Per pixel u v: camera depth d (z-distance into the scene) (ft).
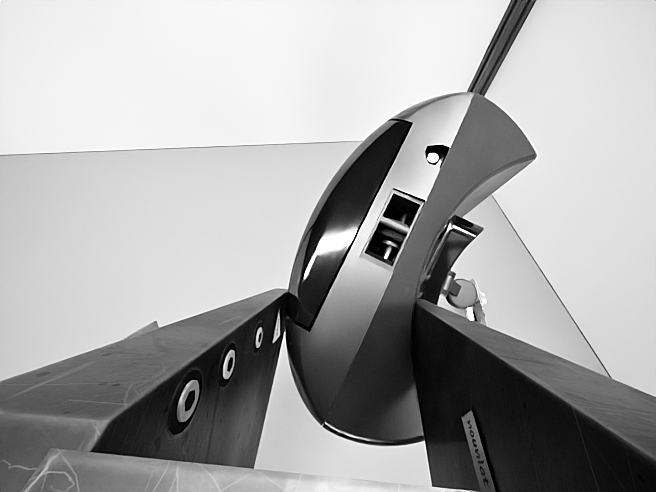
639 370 1.251
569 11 1.402
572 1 1.384
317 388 0.323
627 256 1.256
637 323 1.242
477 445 0.184
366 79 1.882
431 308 0.321
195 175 1.941
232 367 0.184
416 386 0.326
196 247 1.616
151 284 1.470
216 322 0.203
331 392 0.320
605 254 1.343
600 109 1.307
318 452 1.121
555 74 1.501
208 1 1.420
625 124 1.218
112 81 1.652
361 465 1.107
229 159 2.058
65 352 1.259
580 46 1.367
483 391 0.183
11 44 1.438
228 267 1.558
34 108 1.707
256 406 0.259
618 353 1.327
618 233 1.282
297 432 1.153
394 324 0.339
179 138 2.025
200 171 1.967
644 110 1.151
